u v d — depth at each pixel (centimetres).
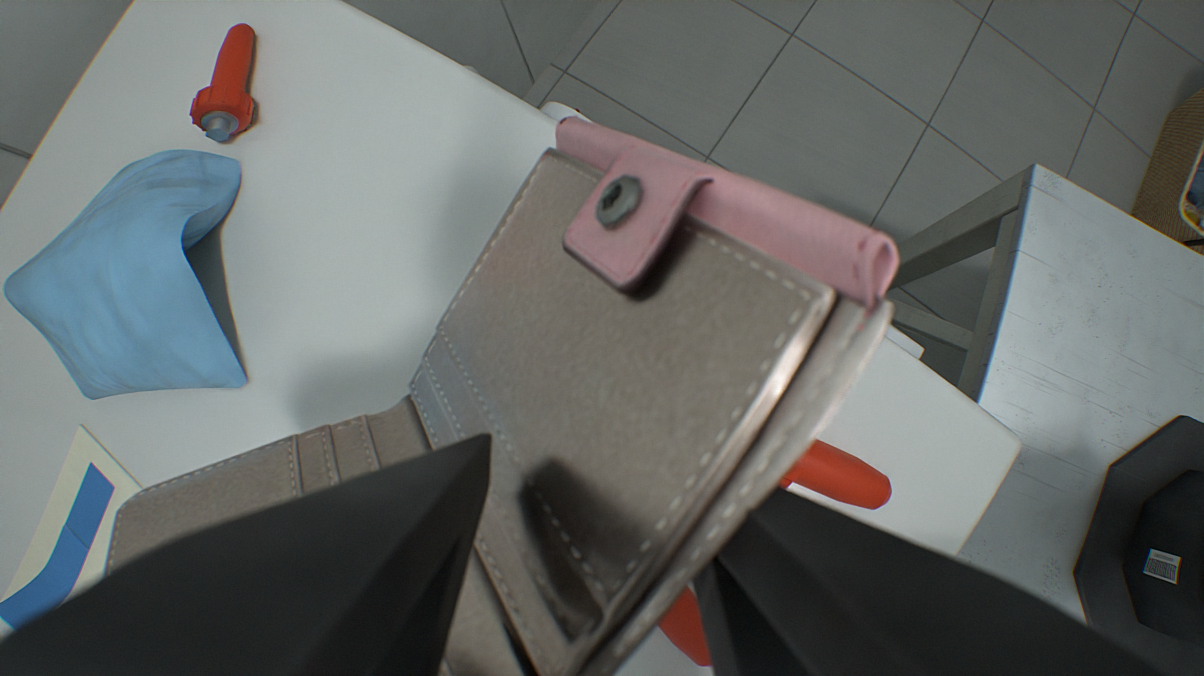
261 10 34.6
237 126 32.5
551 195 13.7
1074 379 43.3
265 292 33.2
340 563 5.4
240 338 33.1
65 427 33.5
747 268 8.7
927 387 31.2
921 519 30.7
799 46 119.5
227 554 5.0
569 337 11.0
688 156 119.0
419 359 32.5
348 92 33.8
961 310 114.5
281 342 33.0
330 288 33.0
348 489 7.1
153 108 34.6
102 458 32.9
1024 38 117.5
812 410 7.8
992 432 30.8
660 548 8.1
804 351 7.9
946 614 5.1
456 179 33.1
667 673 30.8
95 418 33.4
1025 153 115.8
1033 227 44.3
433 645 7.7
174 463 32.9
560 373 10.8
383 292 32.8
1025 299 44.0
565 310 11.4
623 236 10.6
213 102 30.5
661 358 9.2
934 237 64.3
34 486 33.3
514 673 9.3
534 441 10.6
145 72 34.9
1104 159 114.8
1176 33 115.7
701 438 8.3
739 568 8.0
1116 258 43.7
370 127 33.5
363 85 33.8
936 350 114.3
